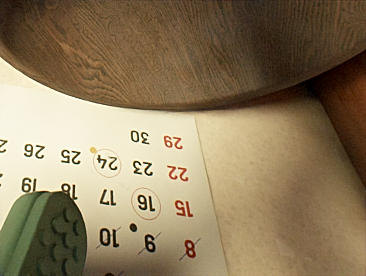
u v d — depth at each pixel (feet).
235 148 1.065
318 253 0.901
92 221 0.858
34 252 0.218
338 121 1.129
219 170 1.008
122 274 0.795
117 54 0.940
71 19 0.896
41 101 1.056
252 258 0.867
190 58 0.922
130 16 0.925
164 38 0.933
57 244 0.237
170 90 0.925
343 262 0.897
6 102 1.035
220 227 0.903
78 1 0.887
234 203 0.951
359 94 1.077
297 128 1.153
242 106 1.176
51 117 1.027
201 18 0.899
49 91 1.089
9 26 0.802
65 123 1.021
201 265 0.834
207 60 0.908
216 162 1.023
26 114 1.020
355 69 1.103
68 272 0.232
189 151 1.028
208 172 0.999
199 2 0.888
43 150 0.957
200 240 0.871
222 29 0.887
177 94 0.918
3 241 0.229
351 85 1.107
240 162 1.036
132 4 0.914
